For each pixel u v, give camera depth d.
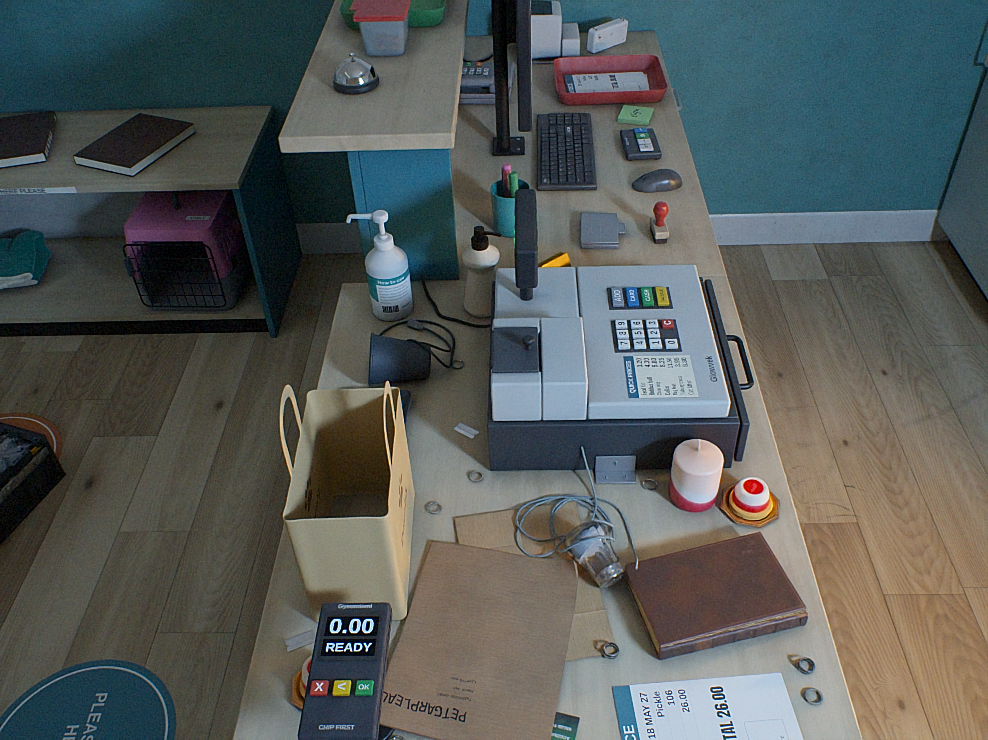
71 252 3.095
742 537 1.245
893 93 2.784
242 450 2.504
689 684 1.118
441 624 1.189
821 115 2.836
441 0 1.999
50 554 2.261
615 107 2.293
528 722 1.084
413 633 1.181
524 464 1.378
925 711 1.872
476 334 1.641
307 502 1.194
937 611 2.045
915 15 2.626
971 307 2.848
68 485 2.432
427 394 1.527
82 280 2.968
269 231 2.802
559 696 1.113
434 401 1.514
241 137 2.681
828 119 2.845
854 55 2.708
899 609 2.053
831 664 1.131
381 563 1.119
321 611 1.088
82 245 3.125
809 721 1.077
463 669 1.138
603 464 1.370
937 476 2.340
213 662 2.019
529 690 1.114
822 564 2.152
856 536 2.208
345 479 1.347
